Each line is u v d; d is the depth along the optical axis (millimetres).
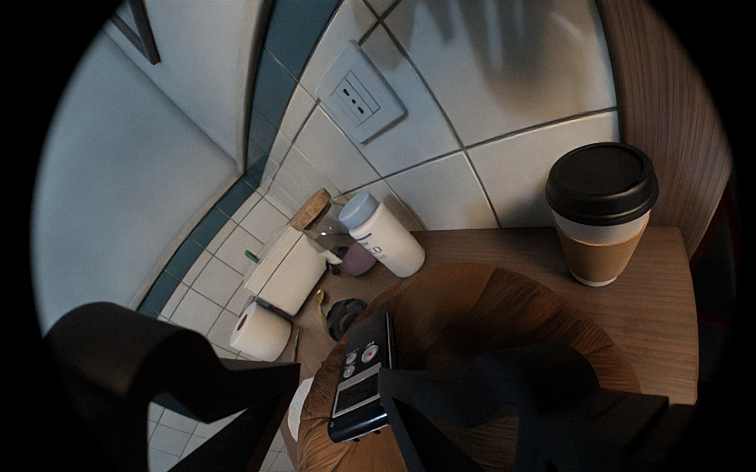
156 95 397
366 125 204
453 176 215
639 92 63
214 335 548
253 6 116
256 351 348
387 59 139
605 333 73
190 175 507
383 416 74
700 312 246
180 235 483
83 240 294
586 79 81
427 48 119
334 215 506
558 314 94
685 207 80
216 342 550
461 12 89
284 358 356
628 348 87
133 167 387
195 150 509
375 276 342
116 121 328
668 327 73
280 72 194
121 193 369
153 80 367
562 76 89
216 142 535
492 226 247
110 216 351
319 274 470
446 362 99
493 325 104
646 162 60
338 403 93
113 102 308
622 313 102
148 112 391
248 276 406
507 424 61
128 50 270
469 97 137
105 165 326
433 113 164
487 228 250
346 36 133
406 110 173
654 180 59
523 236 206
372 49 136
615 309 107
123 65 298
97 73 246
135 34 194
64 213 249
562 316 91
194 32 179
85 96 240
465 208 247
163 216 460
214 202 548
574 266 124
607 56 64
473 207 238
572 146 120
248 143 402
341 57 146
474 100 136
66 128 219
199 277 528
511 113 129
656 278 93
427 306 153
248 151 441
